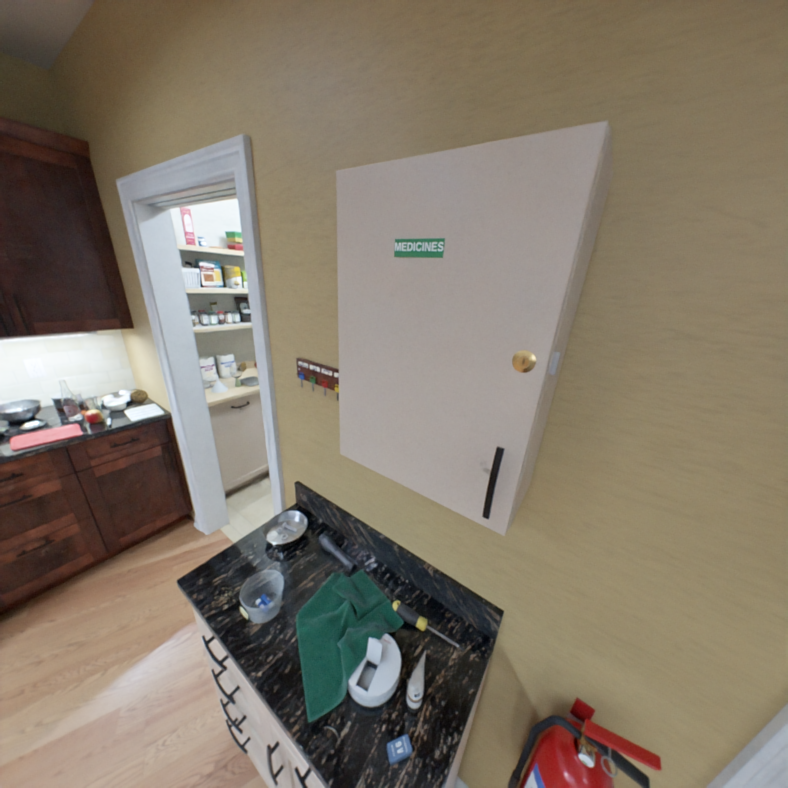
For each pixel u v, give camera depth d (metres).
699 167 0.392
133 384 2.207
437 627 0.822
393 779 0.567
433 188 0.420
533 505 0.654
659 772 0.650
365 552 1.031
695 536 0.501
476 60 0.500
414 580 0.925
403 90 0.579
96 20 1.163
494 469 0.447
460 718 0.653
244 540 1.044
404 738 0.606
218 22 0.805
